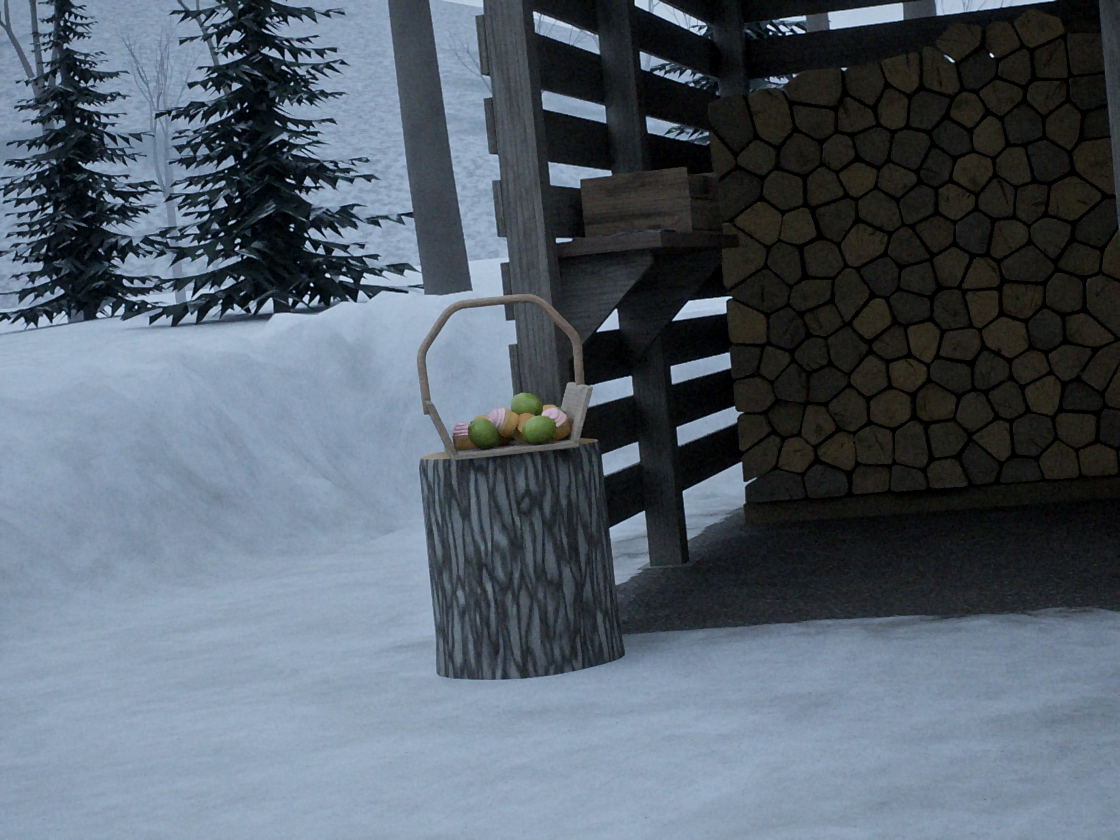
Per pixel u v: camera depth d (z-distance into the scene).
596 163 6.238
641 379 6.415
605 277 5.429
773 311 7.266
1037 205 7.020
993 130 7.045
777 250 7.219
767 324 7.264
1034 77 7.140
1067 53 7.060
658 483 6.424
